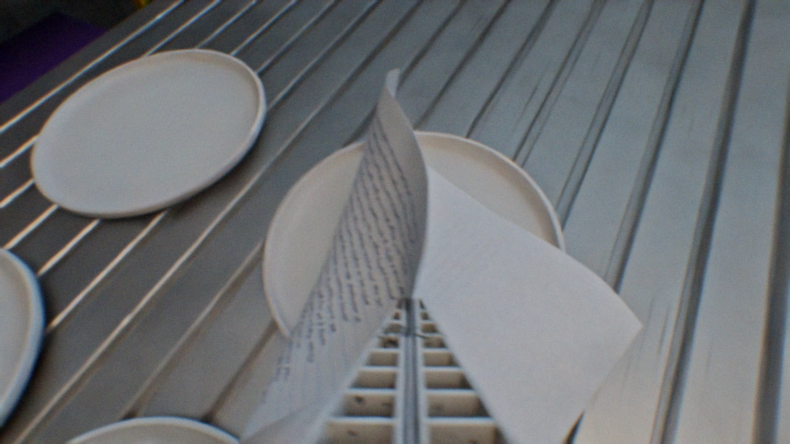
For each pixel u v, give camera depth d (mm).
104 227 326
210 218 323
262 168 348
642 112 351
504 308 246
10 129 400
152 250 311
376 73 405
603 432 225
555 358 231
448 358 118
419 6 482
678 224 290
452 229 290
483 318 244
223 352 264
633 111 352
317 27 456
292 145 369
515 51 408
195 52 416
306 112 382
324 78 407
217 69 412
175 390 253
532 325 239
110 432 227
